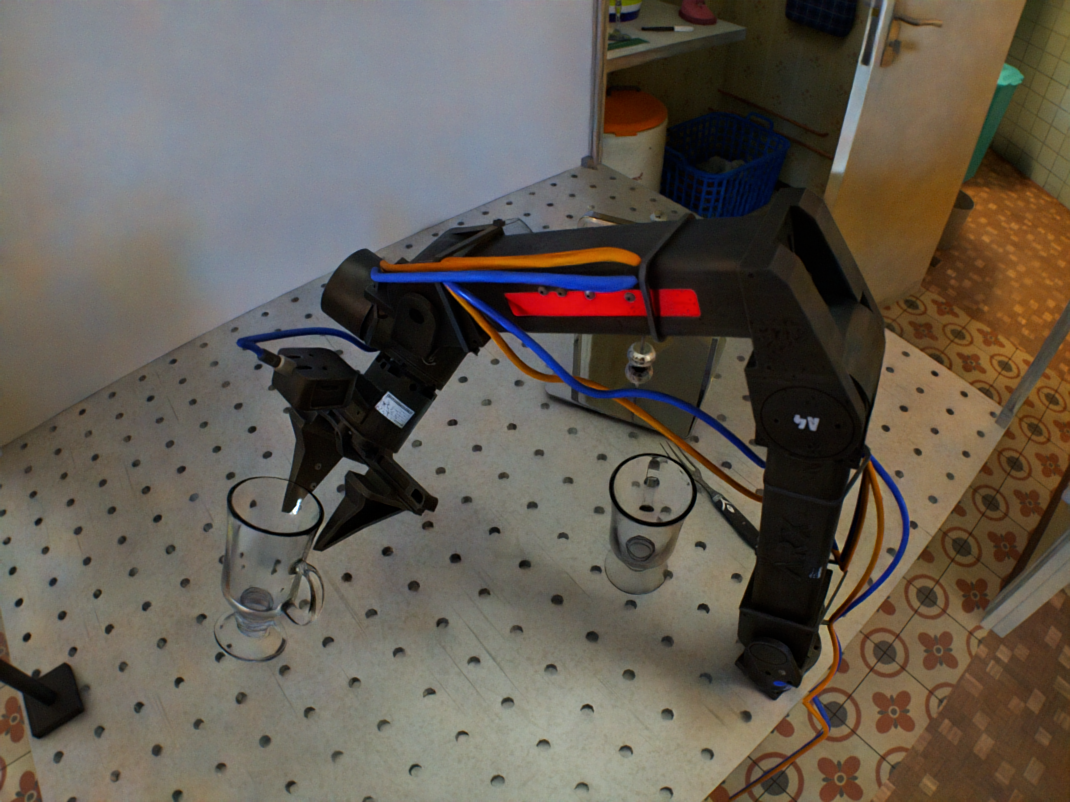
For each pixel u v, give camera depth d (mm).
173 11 619
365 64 832
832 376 289
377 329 484
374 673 578
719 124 2568
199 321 889
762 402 322
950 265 2336
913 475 732
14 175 595
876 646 1328
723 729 542
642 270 318
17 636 569
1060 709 1174
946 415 797
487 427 786
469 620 618
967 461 744
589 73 1107
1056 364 1957
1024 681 1231
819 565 411
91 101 614
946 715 1200
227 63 704
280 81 766
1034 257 2417
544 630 612
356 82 840
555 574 654
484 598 647
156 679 556
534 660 591
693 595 636
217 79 708
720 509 699
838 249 320
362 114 877
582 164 1227
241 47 703
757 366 308
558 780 514
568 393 811
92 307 757
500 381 839
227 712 541
